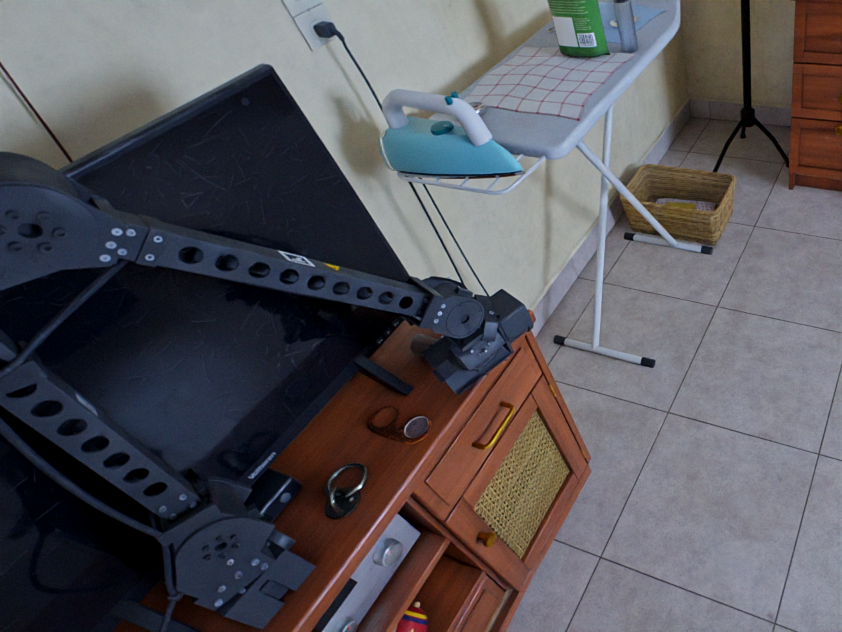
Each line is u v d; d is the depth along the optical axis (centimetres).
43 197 42.3
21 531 60.4
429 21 126.1
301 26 101.0
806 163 218.7
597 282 175.4
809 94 198.0
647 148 242.8
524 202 171.4
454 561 117.7
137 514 69.6
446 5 129.5
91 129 79.6
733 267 204.5
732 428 160.4
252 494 82.1
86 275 60.5
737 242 213.4
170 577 62.3
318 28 102.2
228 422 76.8
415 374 98.7
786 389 167.3
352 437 91.2
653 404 168.7
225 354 74.5
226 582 67.3
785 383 168.7
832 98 196.1
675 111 262.1
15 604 61.3
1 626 60.6
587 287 205.4
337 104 110.5
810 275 197.7
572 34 126.7
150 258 50.0
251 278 56.6
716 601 130.6
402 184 128.4
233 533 65.1
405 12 120.1
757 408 164.0
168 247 50.7
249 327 76.6
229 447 77.6
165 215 65.5
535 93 122.2
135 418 67.1
